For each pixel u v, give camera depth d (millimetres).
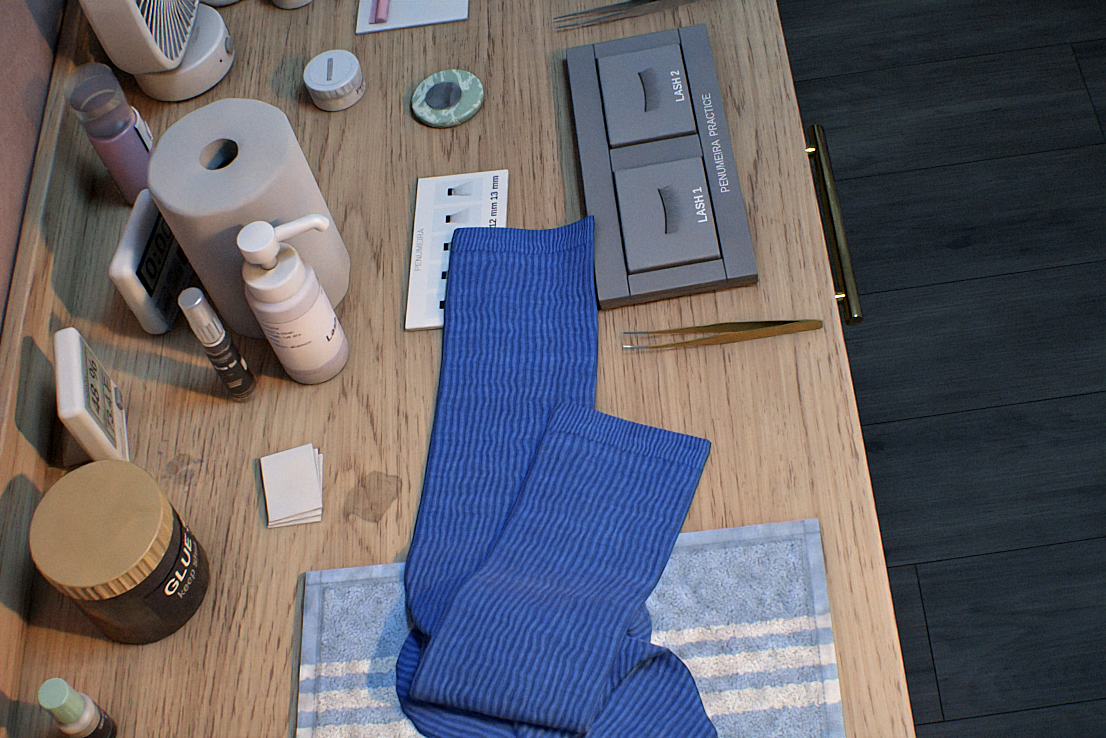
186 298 880
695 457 875
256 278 884
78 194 1057
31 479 926
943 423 1774
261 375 965
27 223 991
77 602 838
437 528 879
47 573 819
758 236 958
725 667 802
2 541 876
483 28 1103
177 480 932
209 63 1099
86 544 825
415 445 917
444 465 901
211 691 850
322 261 951
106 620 848
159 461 942
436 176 1032
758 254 951
